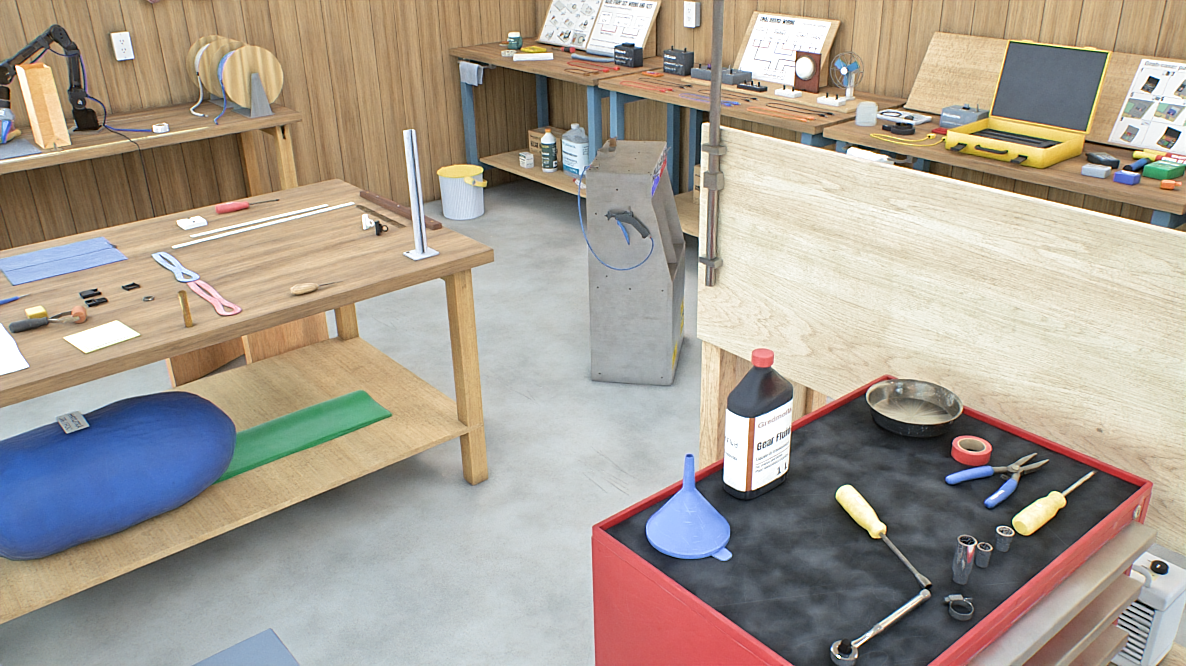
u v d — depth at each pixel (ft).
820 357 6.574
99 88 15.018
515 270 15.999
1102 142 11.210
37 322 7.888
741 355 7.169
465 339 9.709
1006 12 12.280
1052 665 4.220
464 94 18.687
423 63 18.392
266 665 3.367
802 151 6.185
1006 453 4.981
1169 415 4.881
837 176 6.031
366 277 8.771
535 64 16.769
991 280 5.424
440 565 9.221
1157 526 5.096
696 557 4.272
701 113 16.639
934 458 4.953
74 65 13.726
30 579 8.041
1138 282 4.809
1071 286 5.079
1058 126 11.072
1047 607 4.102
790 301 6.637
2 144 13.491
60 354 7.478
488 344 13.514
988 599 4.000
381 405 10.548
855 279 6.155
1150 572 6.391
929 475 4.817
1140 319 4.854
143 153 15.724
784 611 3.962
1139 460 5.068
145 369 13.054
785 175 6.350
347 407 10.478
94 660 8.196
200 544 9.593
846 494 4.530
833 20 14.140
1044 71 11.131
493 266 16.183
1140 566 6.451
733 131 6.591
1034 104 11.251
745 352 7.126
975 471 4.763
